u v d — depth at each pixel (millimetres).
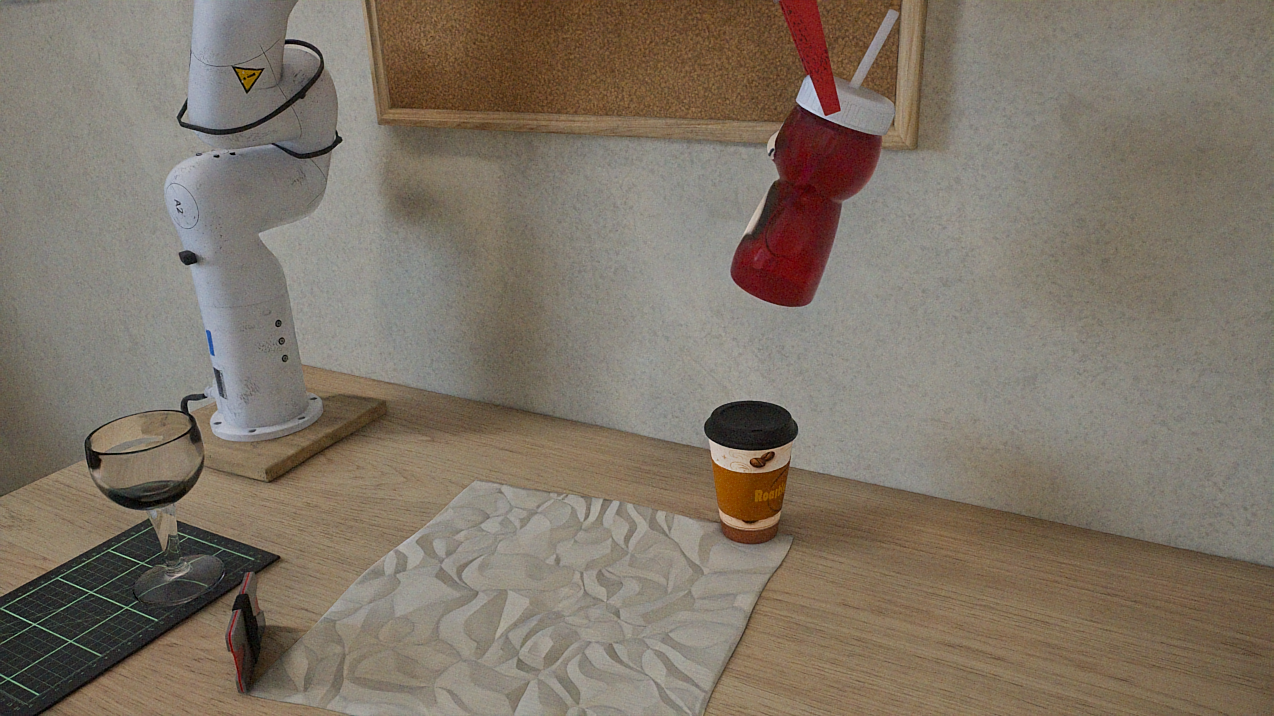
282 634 774
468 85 1031
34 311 1646
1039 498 896
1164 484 837
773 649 736
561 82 975
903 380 921
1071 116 772
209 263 1009
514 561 861
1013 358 862
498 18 984
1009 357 864
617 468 1020
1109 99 755
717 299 989
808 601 791
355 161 1165
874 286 902
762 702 683
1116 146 764
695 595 804
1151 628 743
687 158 949
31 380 1733
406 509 954
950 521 898
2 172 1545
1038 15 758
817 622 765
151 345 1510
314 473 1033
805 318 948
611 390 1097
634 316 1046
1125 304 801
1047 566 825
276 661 742
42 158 1478
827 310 934
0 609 814
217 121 942
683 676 710
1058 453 873
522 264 1096
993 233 833
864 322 919
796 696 687
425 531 913
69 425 1723
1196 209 752
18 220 1571
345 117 1148
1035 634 742
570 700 691
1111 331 814
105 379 1611
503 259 1107
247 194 1001
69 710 699
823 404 971
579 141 1002
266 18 902
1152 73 735
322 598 819
